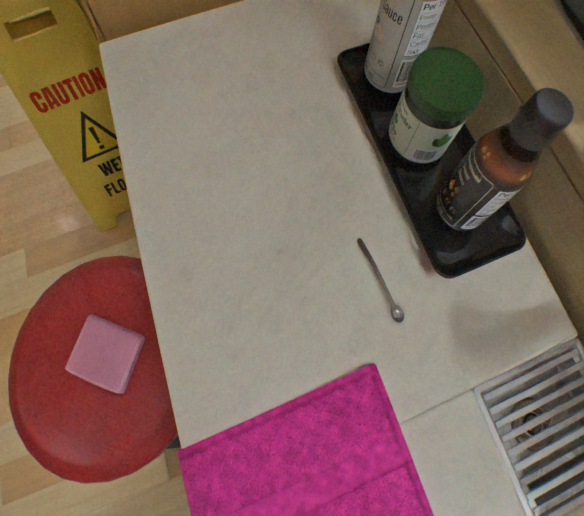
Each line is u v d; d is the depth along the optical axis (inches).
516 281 15.42
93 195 41.96
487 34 15.50
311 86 18.50
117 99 18.16
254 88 18.42
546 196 15.04
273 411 13.60
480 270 15.56
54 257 45.31
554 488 14.23
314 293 15.18
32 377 23.70
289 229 16.05
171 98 18.19
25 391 23.42
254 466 13.02
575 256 14.48
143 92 18.30
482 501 12.86
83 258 45.31
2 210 47.26
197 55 19.08
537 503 13.26
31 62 30.19
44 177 48.83
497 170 11.87
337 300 15.09
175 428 23.46
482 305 15.08
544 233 15.68
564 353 14.66
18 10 27.36
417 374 14.21
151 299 15.04
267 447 13.22
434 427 13.62
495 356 14.45
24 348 24.27
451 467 13.20
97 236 46.23
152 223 16.08
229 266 15.50
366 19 20.01
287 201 16.47
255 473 12.95
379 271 15.18
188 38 19.45
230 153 17.22
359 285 15.30
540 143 10.60
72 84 32.82
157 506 37.09
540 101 10.08
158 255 15.62
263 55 19.11
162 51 19.15
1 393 40.25
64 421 22.90
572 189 13.78
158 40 19.39
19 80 30.71
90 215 43.70
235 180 16.78
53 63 30.97
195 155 17.17
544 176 14.85
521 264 15.66
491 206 13.21
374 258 15.67
